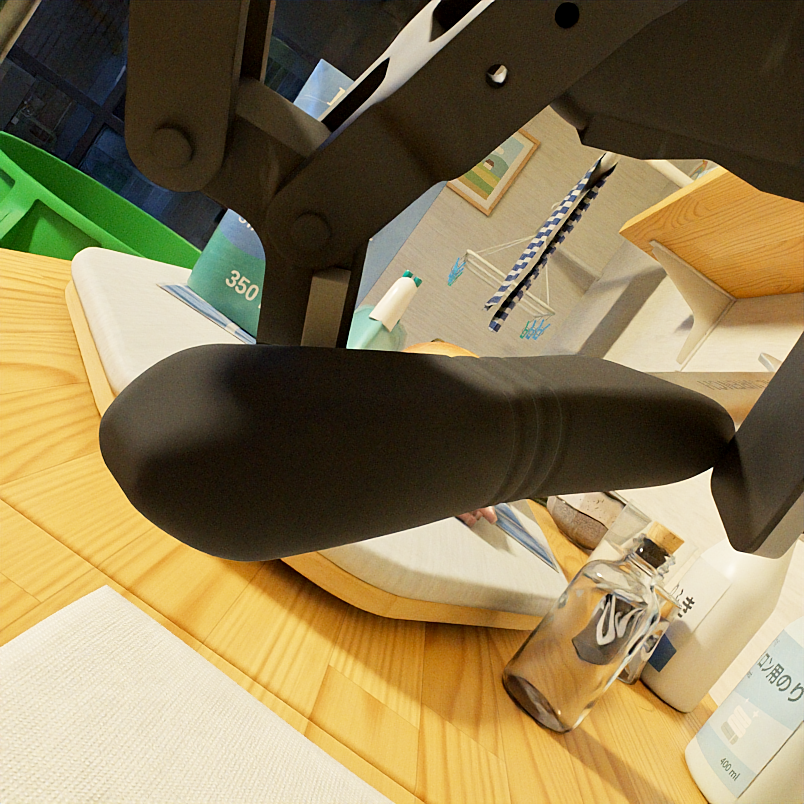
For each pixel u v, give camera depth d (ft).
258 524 0.268
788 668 1.266
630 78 0.285
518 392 0.369
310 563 0.940
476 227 9.718
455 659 1.105
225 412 0.269
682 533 2.885
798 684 1.230
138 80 0.291
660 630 1.609
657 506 3.257
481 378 0.369
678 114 0.292
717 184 2.915
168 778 0.544
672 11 0.270
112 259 1.480
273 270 0.357
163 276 1.676
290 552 0.289
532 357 0.432
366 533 0.309
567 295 9.742
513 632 1.409
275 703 0.717
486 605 1.154
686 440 0.452
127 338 1.057
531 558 1.527
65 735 0.516
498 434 0.348
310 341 0.365
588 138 0.302
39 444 0.871
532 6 0.254
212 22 0.277
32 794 0.459
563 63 0.264
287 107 0.348
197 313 1.547
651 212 3.791
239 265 1.697
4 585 0.617
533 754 0.990
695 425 0.455
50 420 0.944
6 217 3.807
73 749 0.510
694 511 2.916
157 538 0.852
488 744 0.931
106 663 0.609
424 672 0.995
